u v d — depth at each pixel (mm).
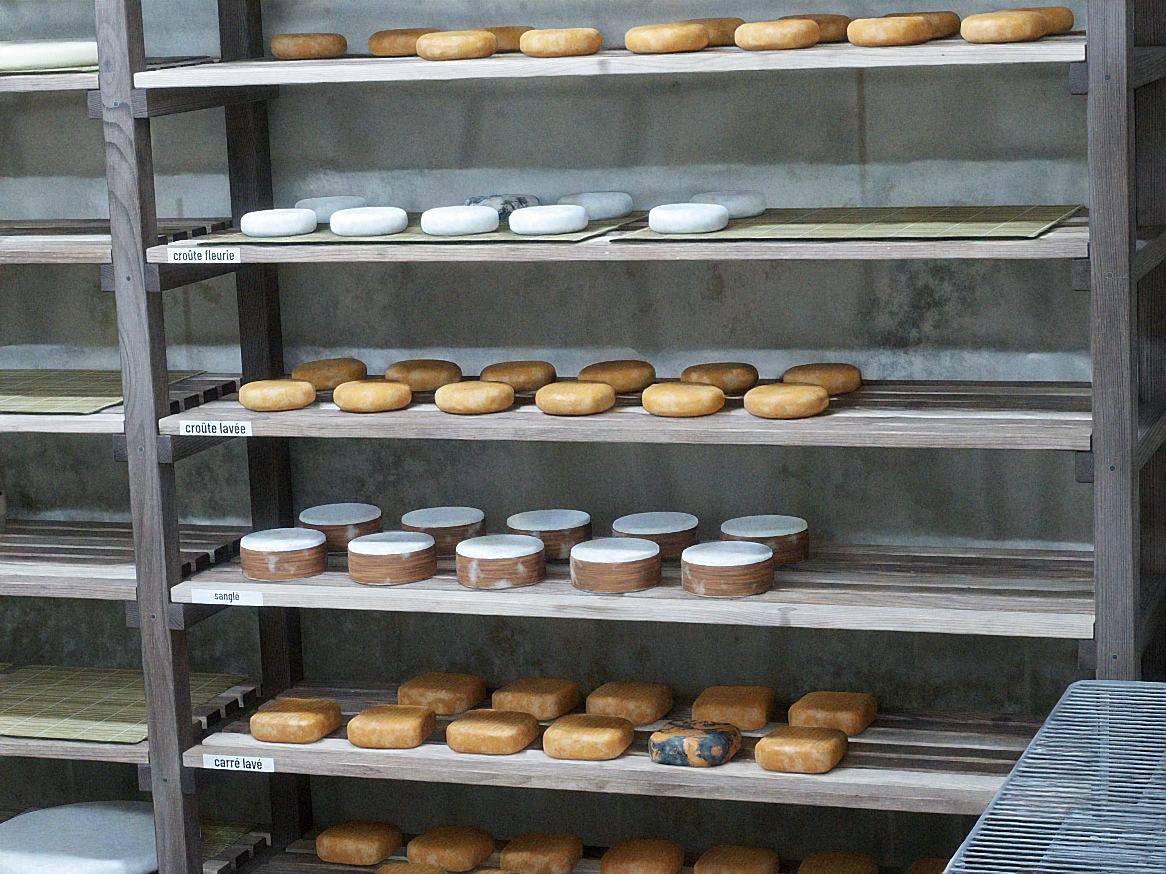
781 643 4164
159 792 4042
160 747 4028
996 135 3923
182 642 4024
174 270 3938
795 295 4061
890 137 3972
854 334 4044
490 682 4338
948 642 4075
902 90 3954
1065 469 3976
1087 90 3428
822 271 4042
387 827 4297
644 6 4058
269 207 4266
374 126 4232
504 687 4141
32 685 4412
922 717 4030
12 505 4563
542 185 4161
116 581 4040
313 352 4332
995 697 4065
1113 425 3488
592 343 4178
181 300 4392
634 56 3655
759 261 4069
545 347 4205
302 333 4332
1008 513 4016
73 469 4512
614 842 4314
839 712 3939
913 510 4062
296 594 3916
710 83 4046
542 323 4200
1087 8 3411
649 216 3742
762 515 4036
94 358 4460
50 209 4444
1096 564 3526
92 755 4073
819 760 3767
